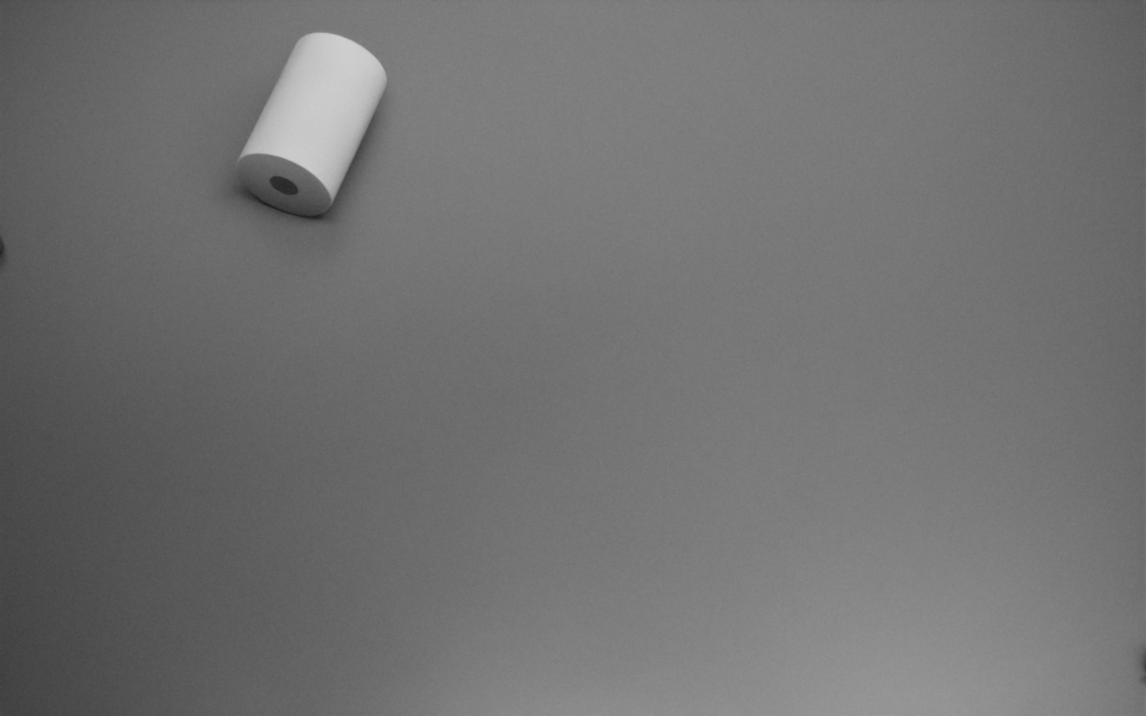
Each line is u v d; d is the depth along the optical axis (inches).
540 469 34.67
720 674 32.88
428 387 35.41
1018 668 33.11
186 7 39.54
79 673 32.51
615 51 39.35
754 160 38.13
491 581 33.58
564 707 32.50
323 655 32.81
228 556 33.64
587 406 35.32
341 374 35.48
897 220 37.55
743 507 34.43
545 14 39.76
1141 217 37.77
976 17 40.09
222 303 36.13
